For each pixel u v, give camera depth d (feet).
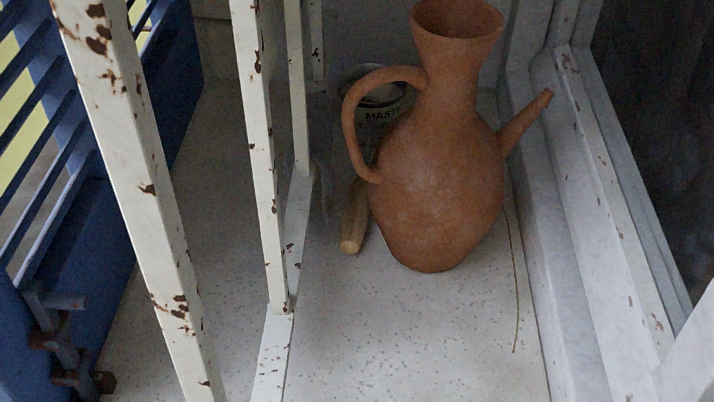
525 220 2.155
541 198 2.080
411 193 1.777
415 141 1.752
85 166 1.751
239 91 2.779
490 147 1.791
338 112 2.588
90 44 0.473
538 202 2.066
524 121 1.875
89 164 1.764
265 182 1.233
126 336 1.882
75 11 0.455
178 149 2.516
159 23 2.310
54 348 1.469
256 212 2.253
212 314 1.941
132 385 1.769
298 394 1.754
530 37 2.506
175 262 0.642
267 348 1.461
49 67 1.556
